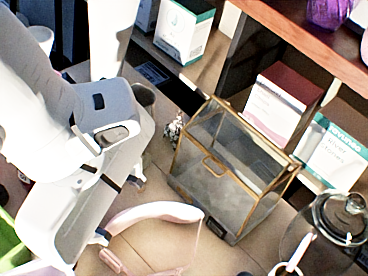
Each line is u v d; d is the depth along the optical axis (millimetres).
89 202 461
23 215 430
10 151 369
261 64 1141
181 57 1162
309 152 984
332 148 934
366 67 775
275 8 849
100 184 470
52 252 422
